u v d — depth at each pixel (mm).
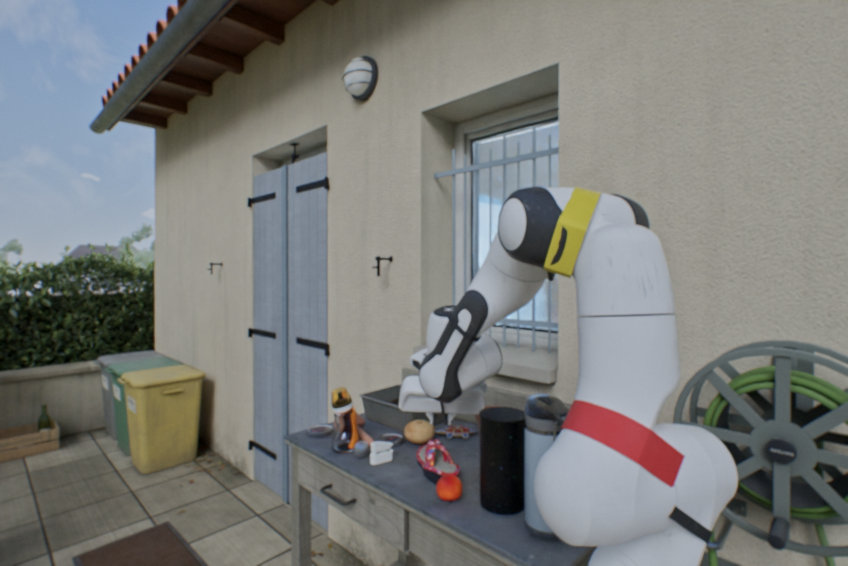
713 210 1051
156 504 2513
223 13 2170
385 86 1877
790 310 953
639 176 1166
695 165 1076
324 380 2224
